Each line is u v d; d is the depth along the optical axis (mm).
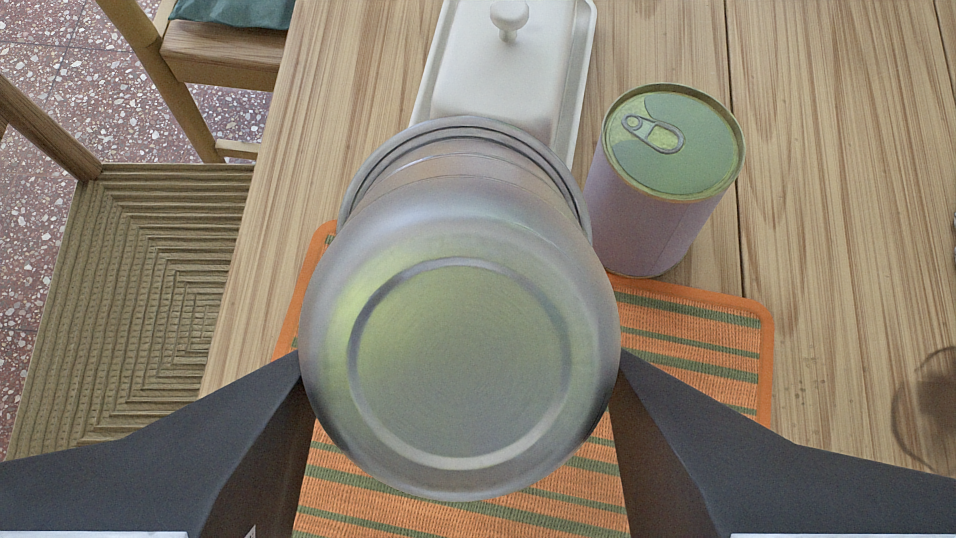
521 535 355
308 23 484
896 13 501
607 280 103
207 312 714
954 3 506
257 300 405
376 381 99
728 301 407
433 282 95
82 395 678
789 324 407
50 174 1281
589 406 99
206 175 769
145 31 821
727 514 72
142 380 682
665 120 352
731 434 90
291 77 466
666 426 92
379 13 489
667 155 343
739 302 407
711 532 72
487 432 101
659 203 334
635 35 487
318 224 425
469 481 101
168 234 747
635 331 399
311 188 434
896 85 476
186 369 691
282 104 458
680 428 92
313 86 464
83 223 746
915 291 417
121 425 666
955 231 433
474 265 95
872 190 443
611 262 402
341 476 364
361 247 94
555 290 95
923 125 464
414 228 93
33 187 1269
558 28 421
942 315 412
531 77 406
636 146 344
